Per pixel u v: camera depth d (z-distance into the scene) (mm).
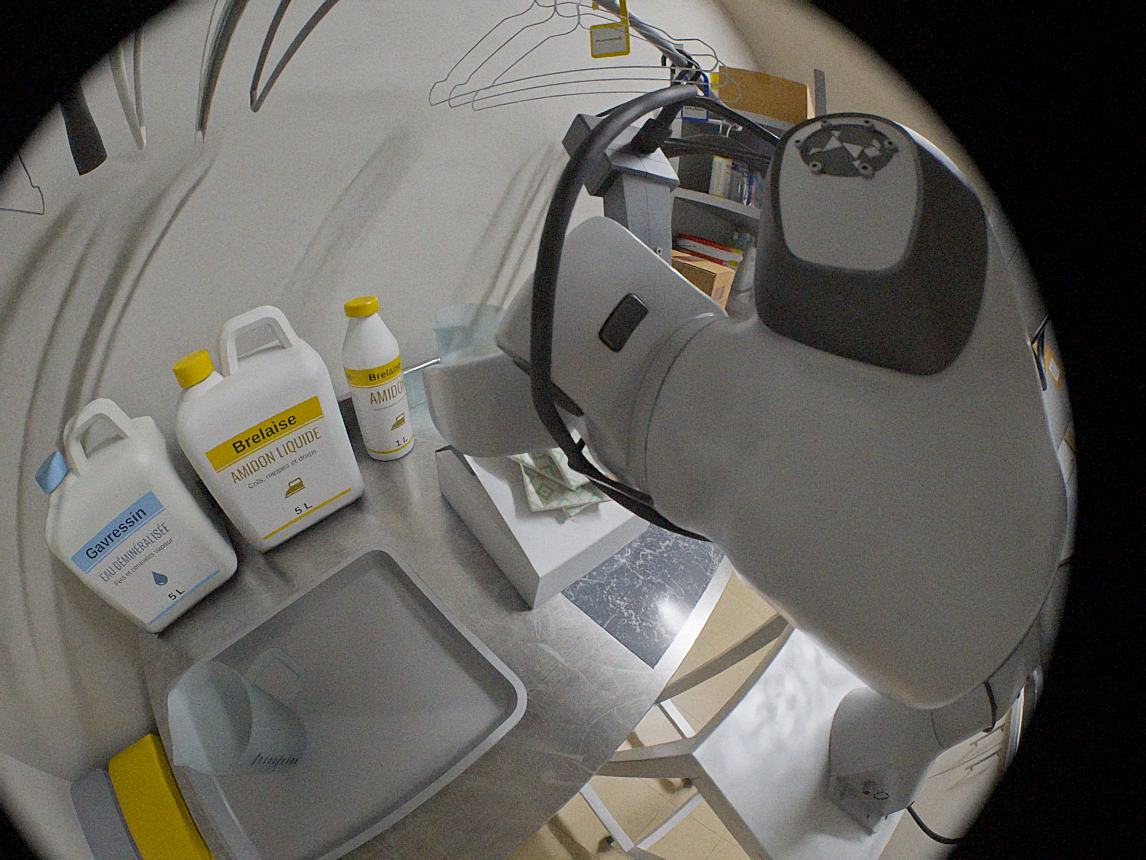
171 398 348
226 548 372
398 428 514
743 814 177
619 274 99
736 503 77
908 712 115
